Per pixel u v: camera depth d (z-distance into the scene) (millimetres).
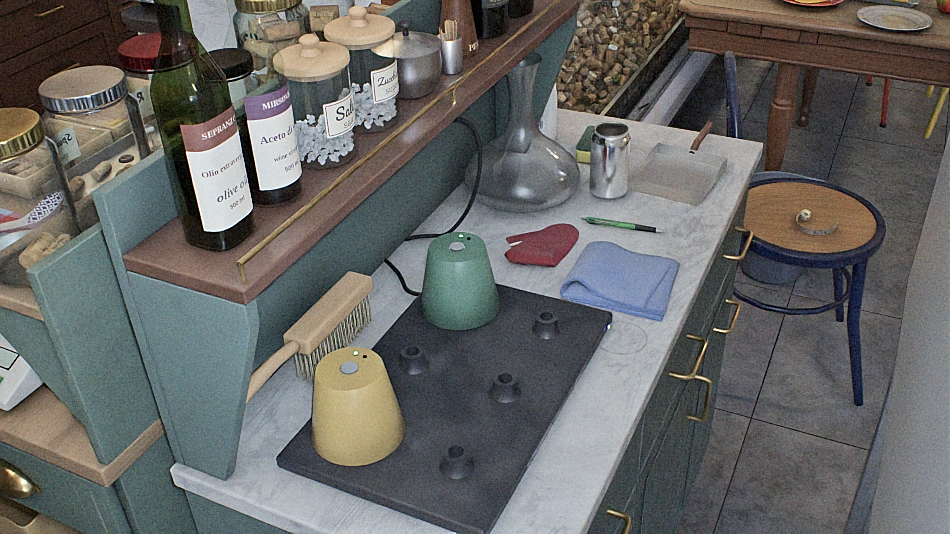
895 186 3341
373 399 1002
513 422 1080
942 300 882
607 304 1289
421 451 1045
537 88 1608
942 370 751
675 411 1510
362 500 1015
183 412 1002
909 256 2959
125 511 1148
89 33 3278
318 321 1168
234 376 920
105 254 993
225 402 953
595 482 1027
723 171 1614
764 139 3685
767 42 2777
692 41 2880
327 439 1020
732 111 2036
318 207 962
